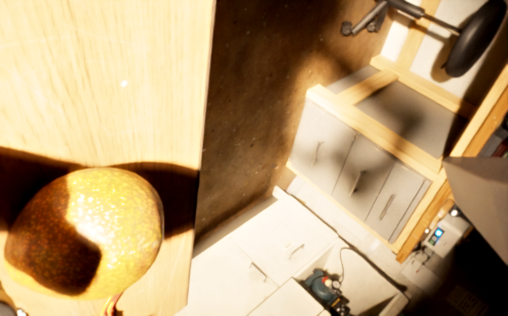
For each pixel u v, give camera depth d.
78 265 0.214
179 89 0.290
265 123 1.966
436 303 2.191
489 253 2.463
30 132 0.227
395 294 2.099
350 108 2.003
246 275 2.006
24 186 0.244
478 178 0.059
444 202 1.753
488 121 1.476
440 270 2.237
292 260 2.102
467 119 2.140
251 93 1.741
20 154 0.230
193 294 1.900
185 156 0.340
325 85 2.179
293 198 2.405
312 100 2.073
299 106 2.109
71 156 0.256
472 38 1.563
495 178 0.055
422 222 1.848
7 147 0.222
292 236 2.209
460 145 1.622
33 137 0.230
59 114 0.233
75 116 0.241
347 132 1.966
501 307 2.109
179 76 0.282
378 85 2.211
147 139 0.296
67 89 0.228
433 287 2.204
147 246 0.229
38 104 0.221
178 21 0.255
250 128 1.896
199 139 0.340
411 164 1.808
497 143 1.505
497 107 1.437
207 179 1.887
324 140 2.092
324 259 2.318
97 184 0.228
